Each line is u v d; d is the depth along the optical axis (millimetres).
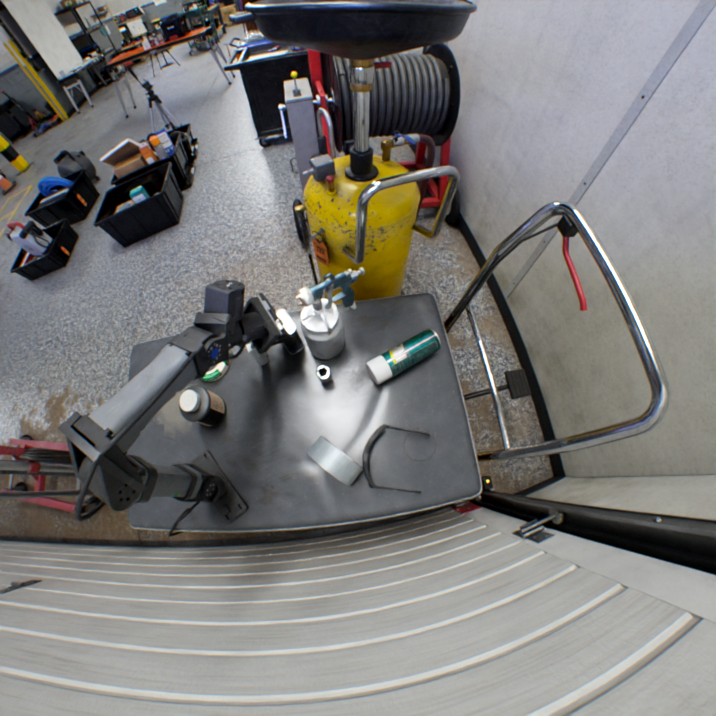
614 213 595
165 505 602
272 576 618
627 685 114
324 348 677
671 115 340
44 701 132
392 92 874
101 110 2924
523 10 534
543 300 1044
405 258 914
